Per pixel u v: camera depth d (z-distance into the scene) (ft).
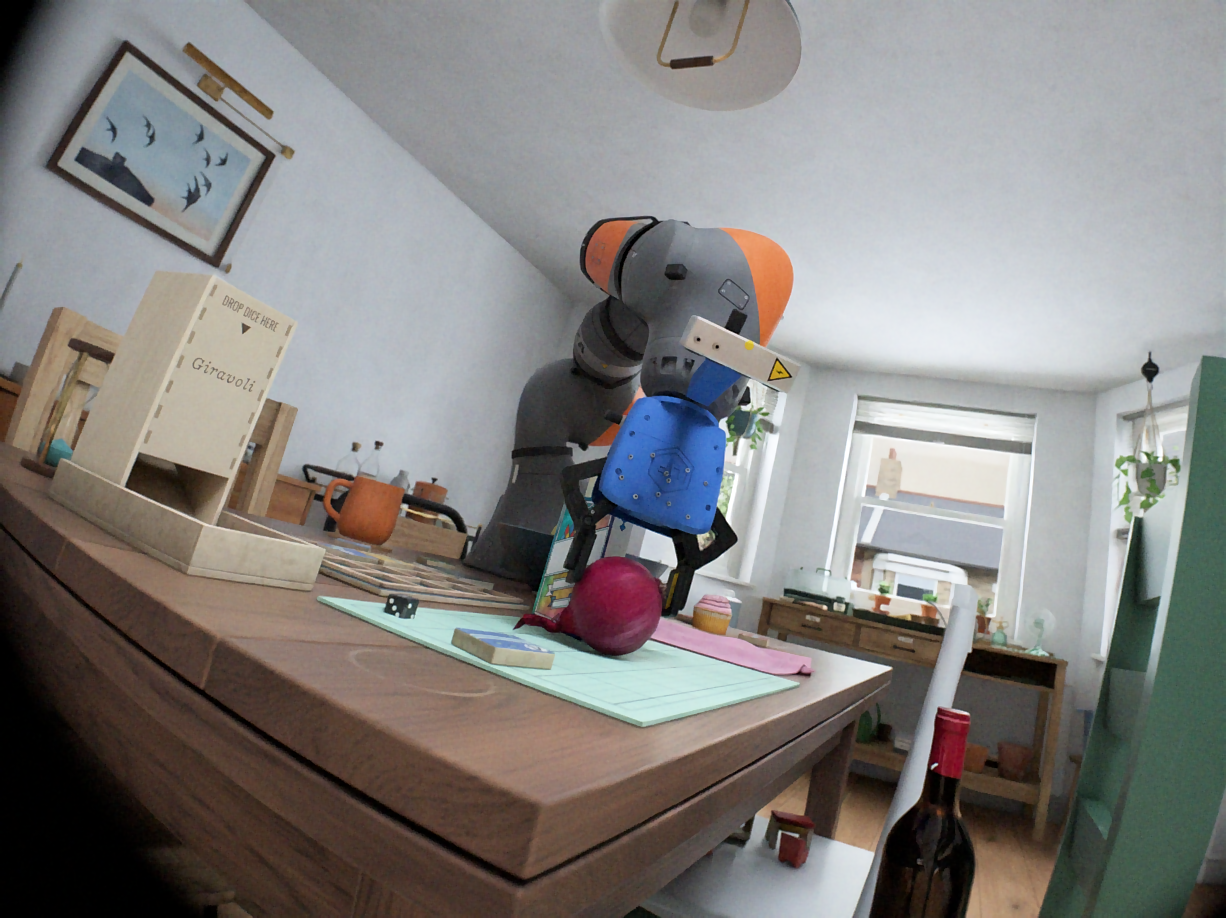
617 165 9.075
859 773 11.286
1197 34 5.029
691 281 1.974
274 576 1.308
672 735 1.002
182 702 0.796
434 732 0.714
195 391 1.463
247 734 0.741
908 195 8.197
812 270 10.593
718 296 1.963
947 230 8.695
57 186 5.741
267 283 8.111
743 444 14.142
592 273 3.187
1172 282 8.443
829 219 9.114
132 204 6.472
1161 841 0.689
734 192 9.034
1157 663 0.775
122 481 1.313
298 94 8.192
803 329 12.918
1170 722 0.740
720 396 1.920
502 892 0.574
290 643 0.905
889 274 10.144
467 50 7.491
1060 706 9.258
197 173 7.107
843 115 7.146
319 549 1.415
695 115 7.720
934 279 9.965
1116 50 5.442
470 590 2.163
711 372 1.731
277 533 1.470
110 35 5.972
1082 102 6.104
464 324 11.474
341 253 9.098
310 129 8.424
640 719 1.017
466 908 0.577
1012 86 6.169
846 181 8.230
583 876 0.670
